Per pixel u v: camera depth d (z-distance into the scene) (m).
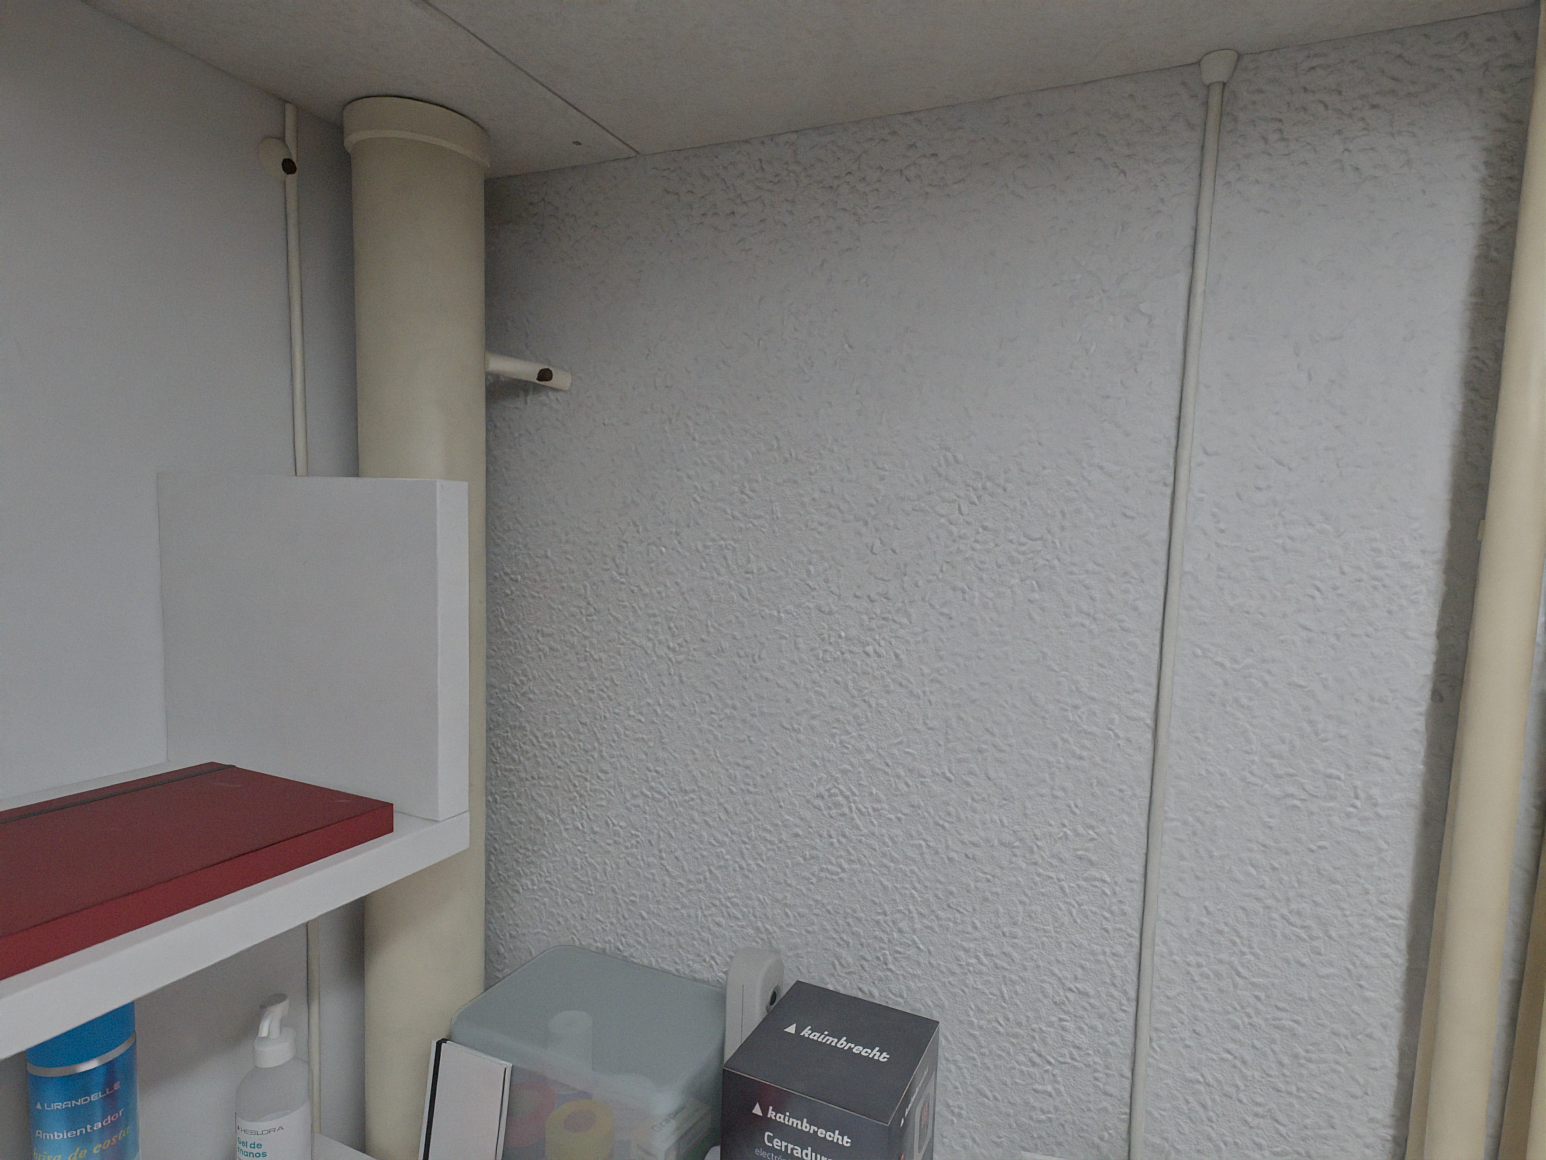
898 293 0.681
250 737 0.606
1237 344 0.590
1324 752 0.588
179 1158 0.680
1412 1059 0.583
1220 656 0.609
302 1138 0.676
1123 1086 0.661
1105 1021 0.662
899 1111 0.575
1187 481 0.601
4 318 0.540
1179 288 0.601
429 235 0.685
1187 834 0.627
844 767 0.733
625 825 0.832
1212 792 0.618
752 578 0.754
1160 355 0.609
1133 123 0.605
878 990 0.737
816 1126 0.575
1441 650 0.558
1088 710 0.648
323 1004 0.786
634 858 0.830
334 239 0.738
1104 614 0.638
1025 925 0.681
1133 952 0.649
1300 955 0.605
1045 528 0.650
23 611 0.560
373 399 0.696
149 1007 0.650
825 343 0.709
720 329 0.747
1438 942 0.550
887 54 0.581
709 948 0.803
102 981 0.372
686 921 0.812
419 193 0.679
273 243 0.690
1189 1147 0.645
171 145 0.619
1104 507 0.632
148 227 0.609
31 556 0.562
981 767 0.685
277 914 0.443
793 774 0.753
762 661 0.757
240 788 0.537
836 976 0.752
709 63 0.601
